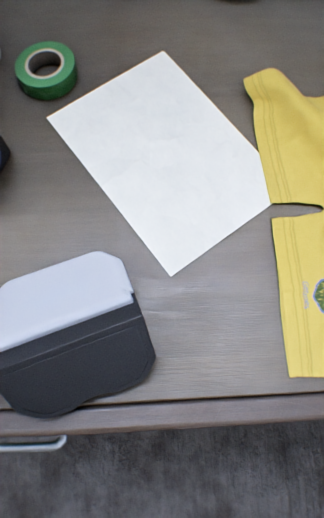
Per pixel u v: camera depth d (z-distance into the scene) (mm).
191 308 358
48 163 401
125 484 1029
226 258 373
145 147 406
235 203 389
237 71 439
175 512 1010
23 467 1036
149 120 416
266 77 399
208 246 375
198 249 374
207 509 1014
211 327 354
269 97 408
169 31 455
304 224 381
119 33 453
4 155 389
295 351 346
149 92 427
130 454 1051
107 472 1037
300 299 360
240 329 354
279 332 353
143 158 402
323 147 384
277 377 342
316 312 357
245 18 464
